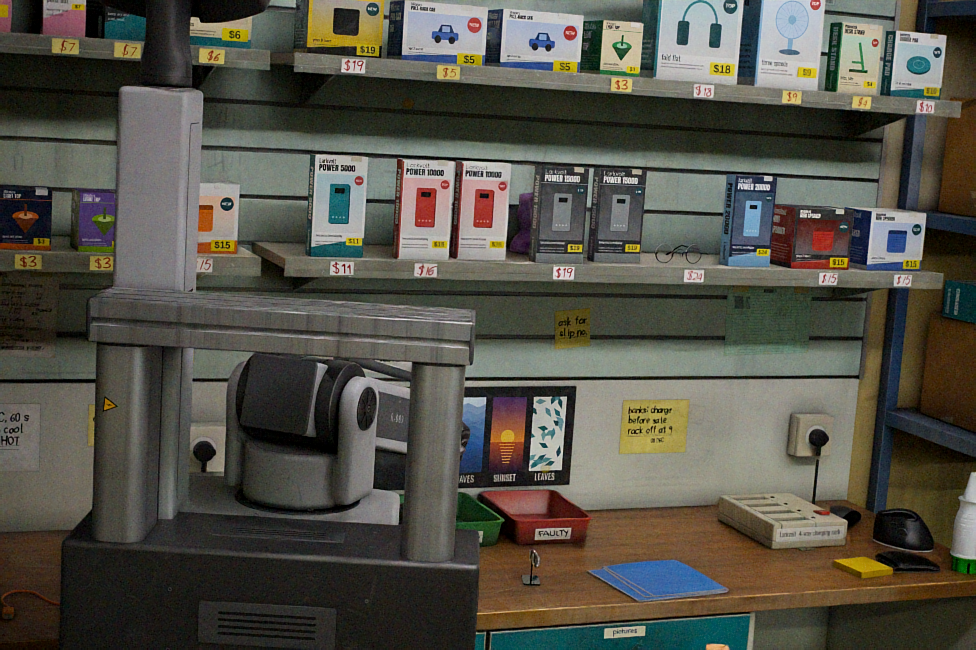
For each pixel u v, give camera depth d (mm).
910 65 2967
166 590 1745
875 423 3363
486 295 2968
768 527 2939
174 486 1844
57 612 2338
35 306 2669
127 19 2437
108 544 1738
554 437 3070
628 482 3150
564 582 2650
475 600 1752
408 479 1741
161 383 1815
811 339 3257
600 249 2818
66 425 2727
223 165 2747
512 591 2584
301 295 2836
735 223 2893
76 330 2701
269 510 1941
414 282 2911
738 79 2896
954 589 2803
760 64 2840
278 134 2774
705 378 3189
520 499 3045
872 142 3223
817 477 3314
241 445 1997
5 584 2447
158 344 1705
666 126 3060
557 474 3086
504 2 2886
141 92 1769
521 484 3061
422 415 1724
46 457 2723
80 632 1751
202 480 2069
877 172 3239
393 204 2873
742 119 3105
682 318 3128
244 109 2745
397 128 2851
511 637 2496
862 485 3377
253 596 1747
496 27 2682
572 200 2747
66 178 2654
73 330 2699
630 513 3124
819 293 3235
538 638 2514
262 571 1743
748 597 2645
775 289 3195
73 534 1757
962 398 3179
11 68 2593
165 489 1837
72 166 2655
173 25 1805
